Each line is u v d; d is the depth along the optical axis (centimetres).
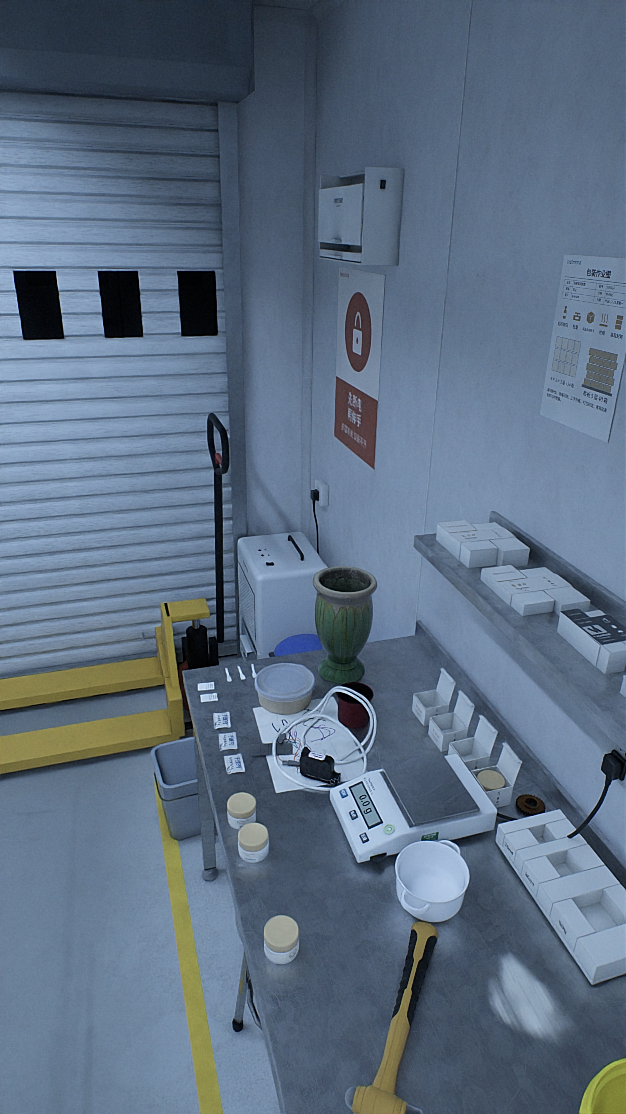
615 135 113.6
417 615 211.2
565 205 127.1
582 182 122.2
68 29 197.3
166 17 202.8
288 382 288.7
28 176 231.0
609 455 123.2
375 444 227.9
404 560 216.0
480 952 117.4
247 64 213.4
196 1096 163.6
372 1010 108.4
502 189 145.3
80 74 205.8
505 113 141.4
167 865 222.2
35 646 300.0
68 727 268.9
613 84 112.8
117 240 246.3
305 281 273.8
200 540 303.8
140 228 247.2
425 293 183.2
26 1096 163.0
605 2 112.6
